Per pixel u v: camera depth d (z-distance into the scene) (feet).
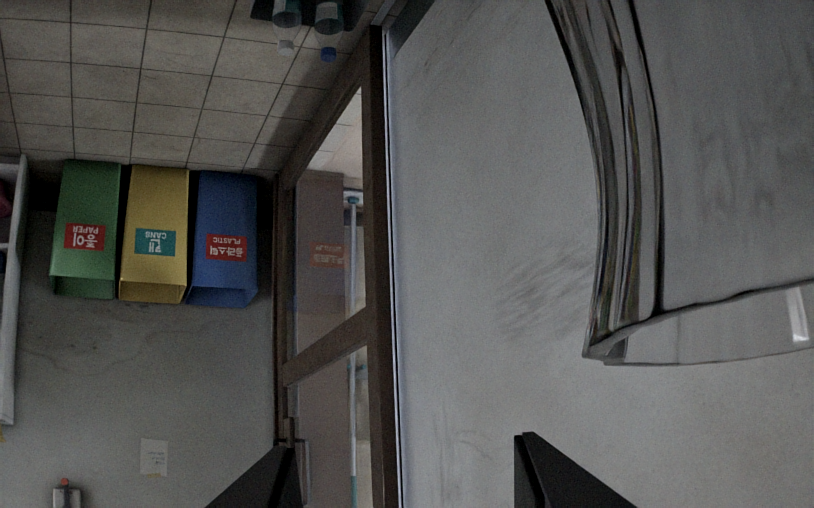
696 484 2.507
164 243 8.101
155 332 8.688
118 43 5.918
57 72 6.225
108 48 5.970
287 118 7.488
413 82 5.453
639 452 2.837
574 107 3.473
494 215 4.153
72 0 5.248
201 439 8.525
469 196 4.461
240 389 8.883
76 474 7.825
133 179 8.187
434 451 4.642
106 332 8.456
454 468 4.361
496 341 4.024
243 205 8.597
